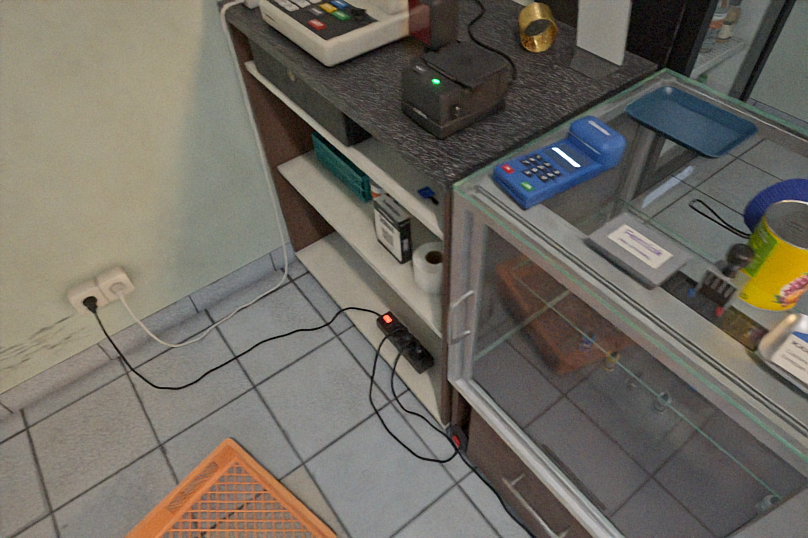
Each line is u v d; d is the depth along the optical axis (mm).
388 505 1404
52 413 1626
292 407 1601
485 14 1139
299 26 1030
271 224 1814
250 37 1174
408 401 1596
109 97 1268
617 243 674
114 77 1249
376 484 1441
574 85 942
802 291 589
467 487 1425
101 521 1412
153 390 1661
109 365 1729
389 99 941
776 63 2217
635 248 666
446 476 1446
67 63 1175
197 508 1422
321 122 1145
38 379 1615
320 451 1509
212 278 1797
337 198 1502
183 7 1250
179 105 1381
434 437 1519
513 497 1240
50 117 1217
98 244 1473
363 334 1761
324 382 1651
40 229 1353
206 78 1382
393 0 1027
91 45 1182
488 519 1370
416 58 1001
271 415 1587
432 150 839
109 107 1281
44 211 1333
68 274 1472
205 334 1784
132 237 1524
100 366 1728
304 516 1334
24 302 1443
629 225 693
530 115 889
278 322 1809
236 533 1370
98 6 1147
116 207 1441
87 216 1407
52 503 1449
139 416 1606
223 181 1598
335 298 1740
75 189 1347
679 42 1581
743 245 570
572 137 785
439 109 809
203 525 1394
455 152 833
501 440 1127
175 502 1374
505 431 1106
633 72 961
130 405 1631
